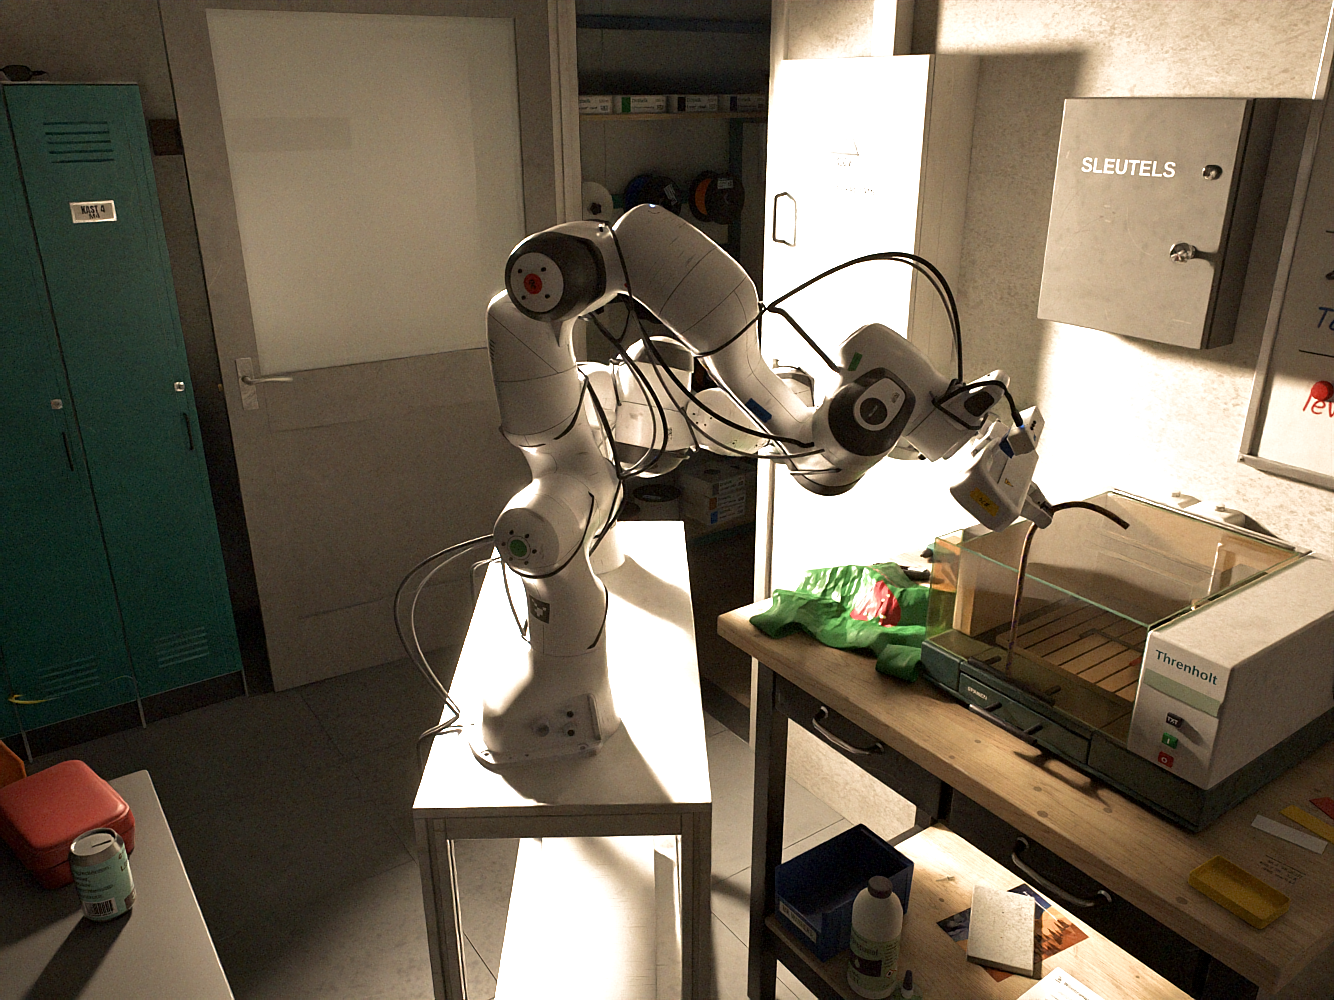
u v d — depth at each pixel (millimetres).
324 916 2403
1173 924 1202
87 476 2803
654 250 1175
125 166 2633
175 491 2945
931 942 2000
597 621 1430
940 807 1570
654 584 1950
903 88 1879
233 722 3146
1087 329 1831
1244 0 1507
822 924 1921
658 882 2292
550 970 1935
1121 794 1381
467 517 3455
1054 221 1738
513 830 1362
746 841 2639
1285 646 1267
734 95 3860
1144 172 1593
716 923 2379
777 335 2315
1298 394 1552
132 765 2947
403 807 2769
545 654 1430
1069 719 1413
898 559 2076
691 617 1827
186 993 1280
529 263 1171
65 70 2913
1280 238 1537
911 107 1874
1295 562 1465
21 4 2813
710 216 4082
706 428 1610
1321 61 1427
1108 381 1819
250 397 2957
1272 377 1578
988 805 1405
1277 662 1268
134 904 1421
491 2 2955
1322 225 1476
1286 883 1225
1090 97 1660
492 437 3408
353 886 2494
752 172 4376
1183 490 1748
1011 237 1919
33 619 2834
